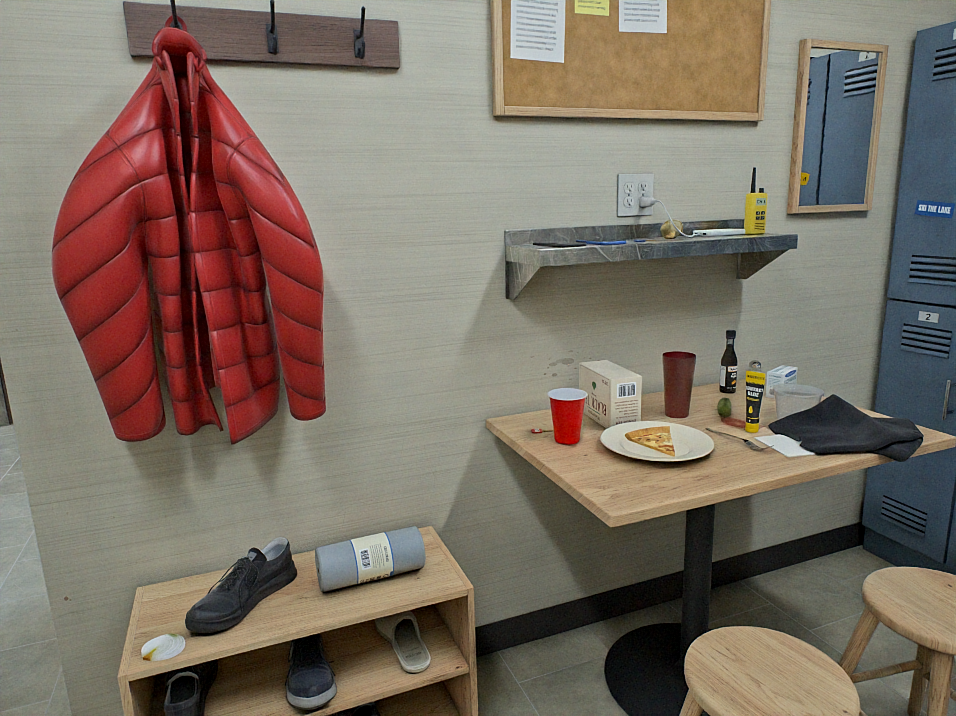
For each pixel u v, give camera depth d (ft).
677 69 5.782
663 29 5.649
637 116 5.700
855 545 8.039
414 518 5.763
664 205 6.068
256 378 4.745
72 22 4.168
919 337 6.967
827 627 6.568
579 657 6.247
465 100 5.192
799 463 4.594
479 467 5.901
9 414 13.847
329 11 4.703
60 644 4.888
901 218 7.025
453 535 5.942
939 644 4.166
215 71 4.515
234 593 4.538
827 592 7.145
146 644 4.264
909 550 7.425
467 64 5.141
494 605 6.262
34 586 7.739
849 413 5.208
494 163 5.384
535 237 5.634
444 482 5.801
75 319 4.024
